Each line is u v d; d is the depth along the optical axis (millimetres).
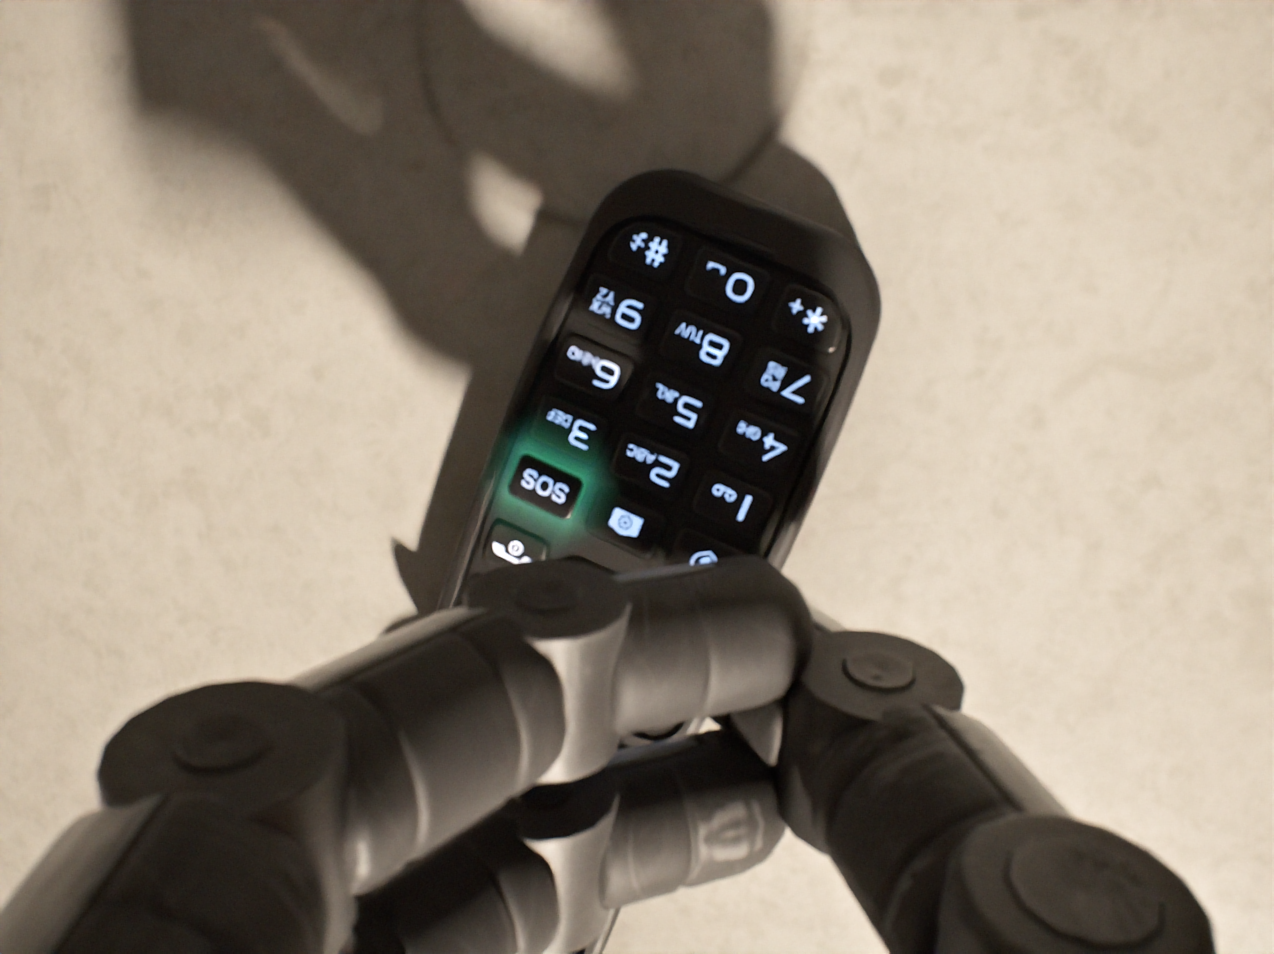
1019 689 153
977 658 154
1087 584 150
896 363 151
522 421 154
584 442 151
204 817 70
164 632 182
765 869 165
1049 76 142
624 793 113
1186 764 150
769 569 113
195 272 171
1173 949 78
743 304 144
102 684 186
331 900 80
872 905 96
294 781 75
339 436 170
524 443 154
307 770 76
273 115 165
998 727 155
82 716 188
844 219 150
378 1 159
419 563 170
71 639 186
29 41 172
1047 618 151
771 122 150
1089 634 150
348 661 91
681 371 147
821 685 110
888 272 149
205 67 166
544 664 96
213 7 165
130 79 169
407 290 164
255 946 65
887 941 94
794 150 150
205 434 175
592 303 148
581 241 148
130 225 173
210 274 171
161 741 78
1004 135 144
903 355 151
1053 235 144
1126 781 152
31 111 174
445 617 98
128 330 175
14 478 184
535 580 105
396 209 163
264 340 170
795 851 164
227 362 172
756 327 145
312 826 76
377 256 165
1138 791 152
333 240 166
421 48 159
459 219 161
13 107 174
